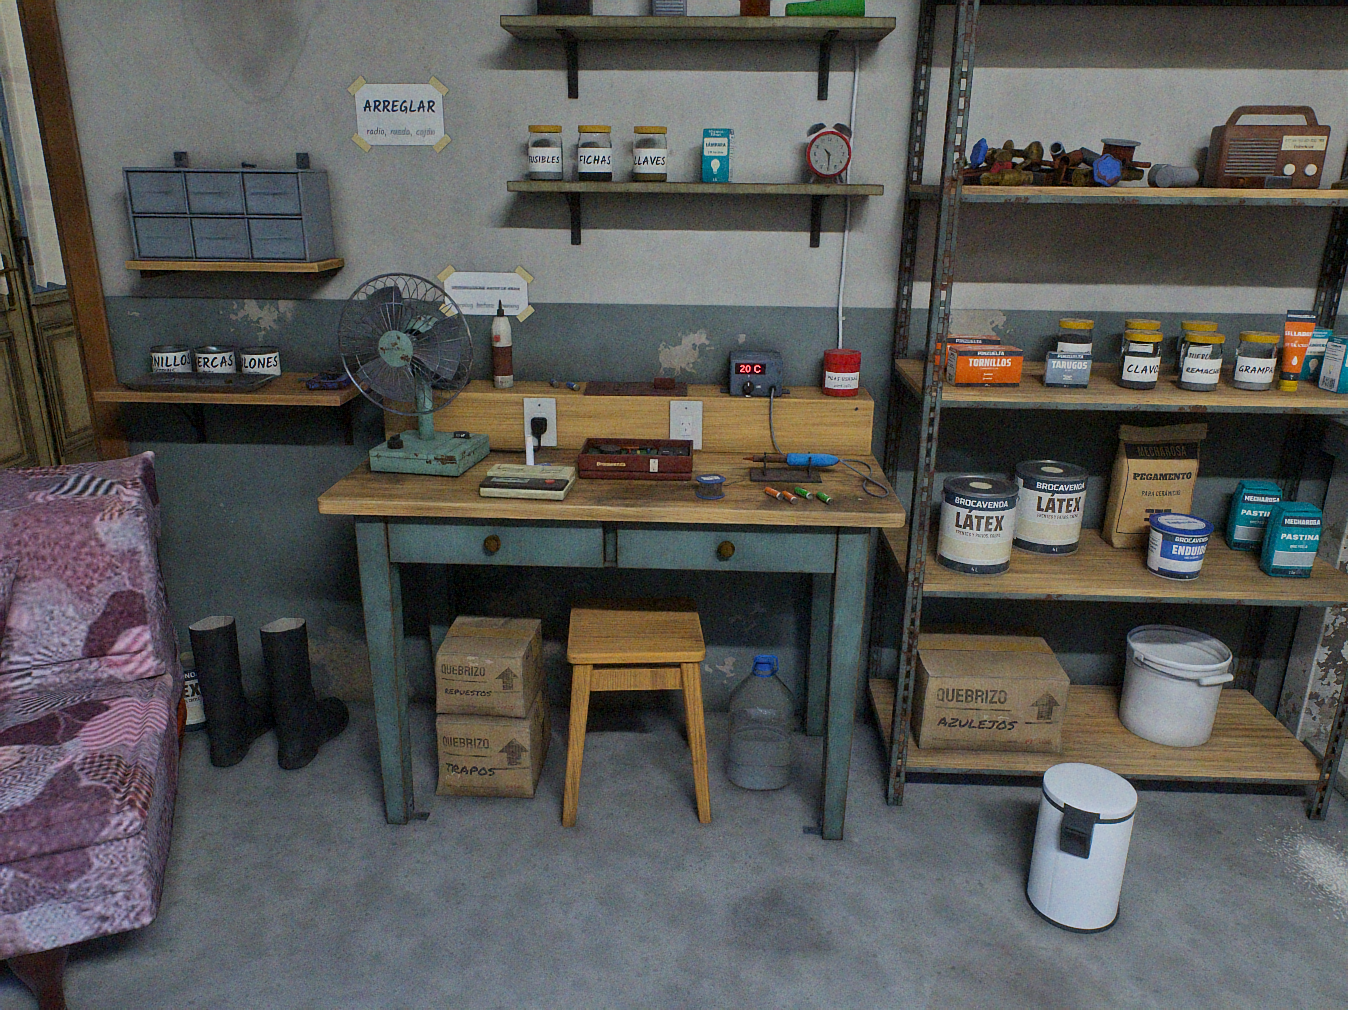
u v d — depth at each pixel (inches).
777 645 104.45
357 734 102.32
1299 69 85.33
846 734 83.36
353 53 88.25
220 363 93.24
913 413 96.09
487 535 79.25
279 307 95.57
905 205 89.52
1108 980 71.81
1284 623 101.18
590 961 73.05
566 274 93.47
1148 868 83.57
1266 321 91.94
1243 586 84.92
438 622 100.63
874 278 92.35
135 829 63.41
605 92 88.34
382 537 79.62
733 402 90.04
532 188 83.59
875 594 100.61
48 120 90.57
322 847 85.11
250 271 94.69
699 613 103.69
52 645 76.64
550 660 106.17
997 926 76.89
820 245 91.64
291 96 89.60
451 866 82.94
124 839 63.70
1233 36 84.76
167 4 87.66
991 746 91.50
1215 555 91.92
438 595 99.69
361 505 77.07
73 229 93.55
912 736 94.12
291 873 81.91
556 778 95.20
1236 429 95.19
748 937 75.52
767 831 87.79
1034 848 78.57
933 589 84.86
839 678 81.76
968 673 90.23
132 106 90.47
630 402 90.46
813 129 84.22
